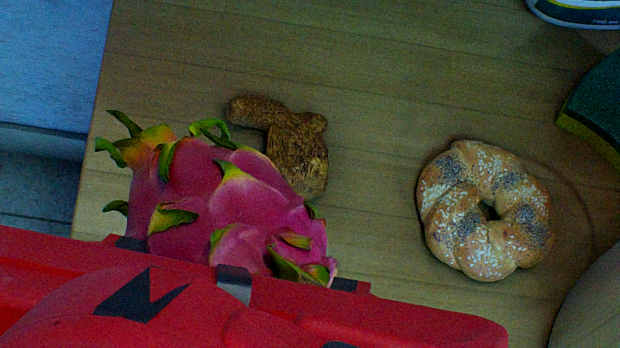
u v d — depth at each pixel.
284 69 0.841
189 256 0.480
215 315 0.315
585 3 0.848
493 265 0.791
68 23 1.387
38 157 1.740
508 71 0.868
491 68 0.866
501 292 0.809
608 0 0.844
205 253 0.476
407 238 0.812
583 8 0.855
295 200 0.503
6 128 1.663
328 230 0.806
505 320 0.802
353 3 0.868
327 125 0.832
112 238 0.481
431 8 0.876
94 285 0.319
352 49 0.855
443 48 0.866
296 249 0.474
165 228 0.485
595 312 0.717
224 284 0.373
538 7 0.871
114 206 0.522
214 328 0.307
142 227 0.499
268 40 0.847
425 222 0.807
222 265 0.429
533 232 0.798
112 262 0.420
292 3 0.860
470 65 0.864
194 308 0.312
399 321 0.409
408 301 0.797
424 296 0.800
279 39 0.849
